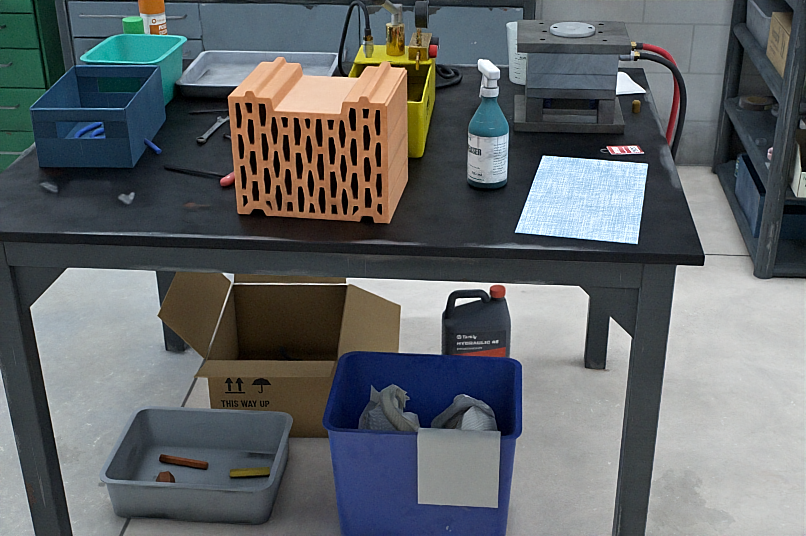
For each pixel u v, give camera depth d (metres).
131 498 2.628
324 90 2.095
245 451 2.887
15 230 2.049
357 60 2.544
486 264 2.028
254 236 2.018
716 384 3.162
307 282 3.210
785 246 3.837
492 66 2.116
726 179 4.379
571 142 2.431
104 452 2.898
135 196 2.185
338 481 2.381
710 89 4.472
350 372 2.576
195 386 3.173
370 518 2.420
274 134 2.034
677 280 3.726
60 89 2.440
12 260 2.116
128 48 2.768
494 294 3.076
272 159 2.040
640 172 2.271
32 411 2.279
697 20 4.350
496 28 3.770
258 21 3.835
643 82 2.805
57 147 2.304
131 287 3.711
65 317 3.534
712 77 4.448
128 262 2.095
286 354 3.257
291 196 2.068
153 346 3.371
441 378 2.570
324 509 2.687
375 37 3.823
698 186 4.438
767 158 3.815
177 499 2.616
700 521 2.638
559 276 2.025
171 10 3.843
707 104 4.501
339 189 2.045
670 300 2.027
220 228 2.050
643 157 2.349
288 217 2.091
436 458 2.297
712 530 2.609
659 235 2.009
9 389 2.258
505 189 2.202
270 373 2.703
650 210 2.107
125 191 2.208
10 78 4.169
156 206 2.141
